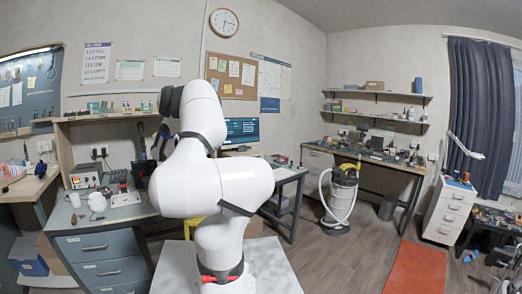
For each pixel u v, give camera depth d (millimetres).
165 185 252
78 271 358
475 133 889
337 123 2514
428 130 1460
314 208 2081
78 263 372
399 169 1364
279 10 1724
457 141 1082
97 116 693
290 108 2091
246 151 1520
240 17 1441
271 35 1718
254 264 479
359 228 1583
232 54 1477
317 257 1253
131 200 660
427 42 1255
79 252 383
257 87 1705
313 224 1747
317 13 1821
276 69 1843
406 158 1532
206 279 293
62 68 620
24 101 422
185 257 475
